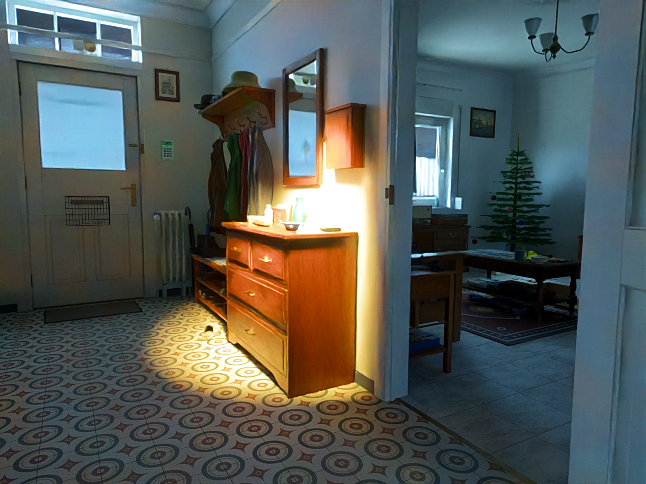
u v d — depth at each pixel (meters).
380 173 2.160
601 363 1.210
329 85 2.548
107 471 1.657
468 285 4.313
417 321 2.796
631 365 1.146
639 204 1.115
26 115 3.779
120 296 4.269
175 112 4.336
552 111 6.169
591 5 4.121
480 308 4.018
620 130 1.143
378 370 2.245
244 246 2.684
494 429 1.968
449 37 4.949
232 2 3.846
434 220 5.779
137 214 4.277
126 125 4.161
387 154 2.112
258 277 2.534
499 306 4.096
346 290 2.352
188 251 4.518
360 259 2.353
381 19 2.115
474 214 6.528
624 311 1.159
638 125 1.111
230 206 3.644
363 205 2.308
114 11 4.005
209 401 2.208
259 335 2.532
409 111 2.130
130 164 4.207
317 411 2.114
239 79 3.164
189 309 3.940
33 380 2.450
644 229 1.095
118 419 2.032
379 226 2.185
